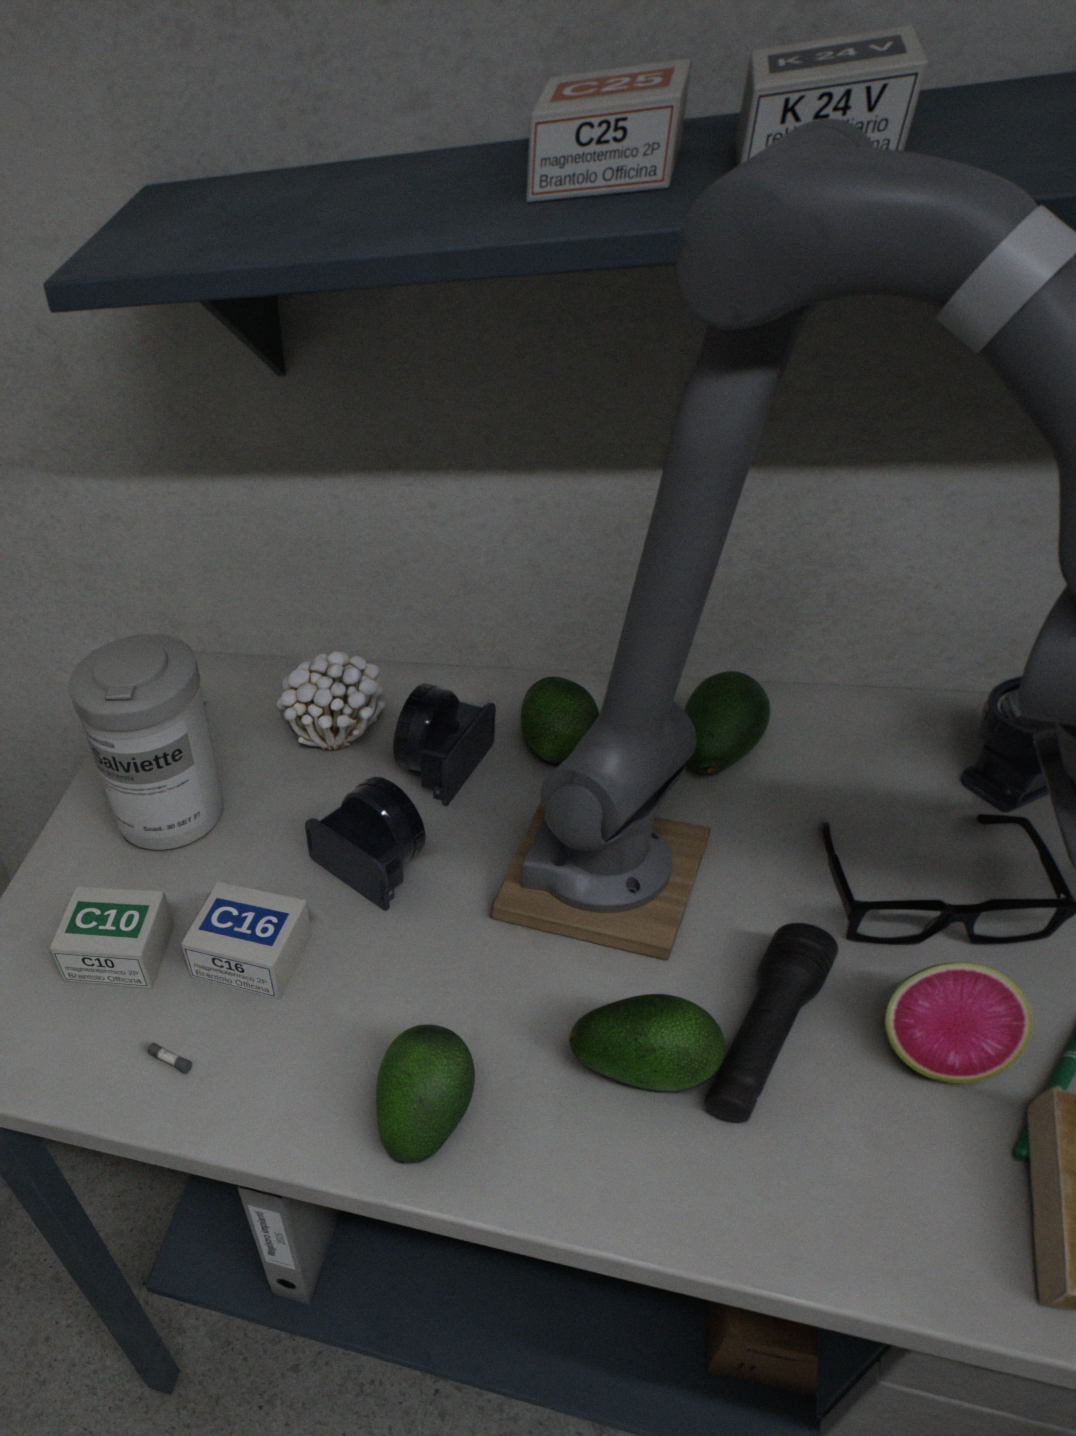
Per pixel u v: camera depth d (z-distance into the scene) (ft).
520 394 2.857
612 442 2.872
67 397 3.319
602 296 2.616
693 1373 4.185
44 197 2.882
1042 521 2.668
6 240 3.007
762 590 3.044
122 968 2.884
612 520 3.035
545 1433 4.693
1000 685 2.779
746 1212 2.232
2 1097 2.794
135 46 2.545
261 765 3.448
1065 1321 1.990
